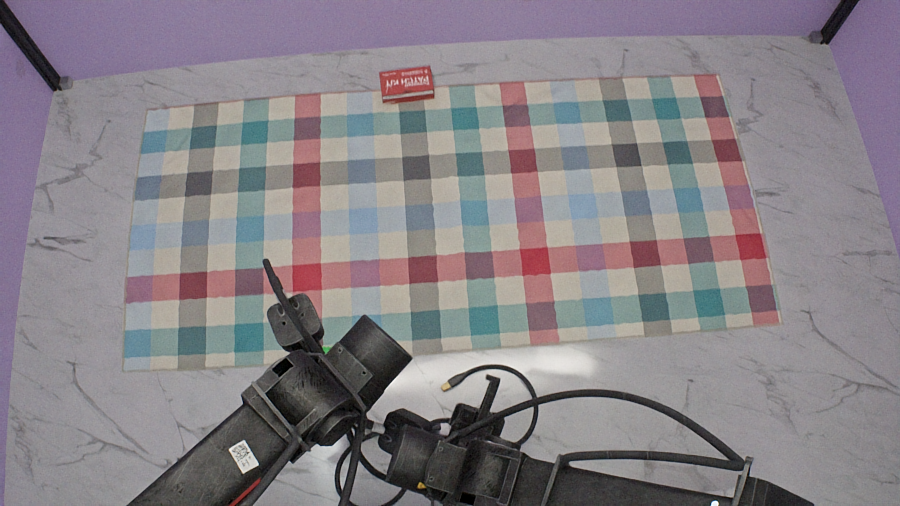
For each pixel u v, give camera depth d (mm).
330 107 1168
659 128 1159
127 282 1053
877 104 1106
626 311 1045
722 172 1132
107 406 983
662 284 1061
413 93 1148
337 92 1178
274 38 1160
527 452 971
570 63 1206
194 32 1120
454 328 1034
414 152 1138
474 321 1038
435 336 1029
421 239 1083
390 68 1198
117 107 1170
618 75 1198
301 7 1096
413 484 679
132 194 1108
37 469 944
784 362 1018
